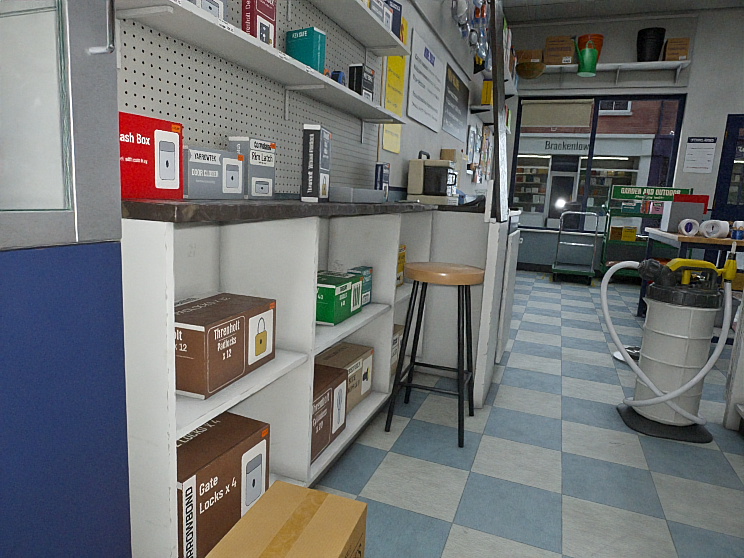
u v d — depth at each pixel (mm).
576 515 1488
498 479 1660
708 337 1992
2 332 578
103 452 734
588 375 2730
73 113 628
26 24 712
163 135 1005
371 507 1475
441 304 2543
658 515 1509
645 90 6009
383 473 1659
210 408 988
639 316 4282
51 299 630
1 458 592
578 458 1826
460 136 4533
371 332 2071
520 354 3041
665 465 1808
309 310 1332
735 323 3404
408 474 1661
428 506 1495
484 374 2185
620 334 3653
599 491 1621
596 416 2201
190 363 1022
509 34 5006
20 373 603
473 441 1913
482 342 2168
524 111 6587
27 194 761
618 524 1456
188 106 1256
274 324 1283
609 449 1906
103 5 650
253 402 1445
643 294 4253
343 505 1129
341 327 1635
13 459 607
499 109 2069
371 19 1894
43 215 606
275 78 1564
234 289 1414
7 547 611
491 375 2474
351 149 2236
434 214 2491
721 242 2971
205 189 1173
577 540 1377
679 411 2006
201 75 1287
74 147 634
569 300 4851
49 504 660
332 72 1808
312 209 1213
